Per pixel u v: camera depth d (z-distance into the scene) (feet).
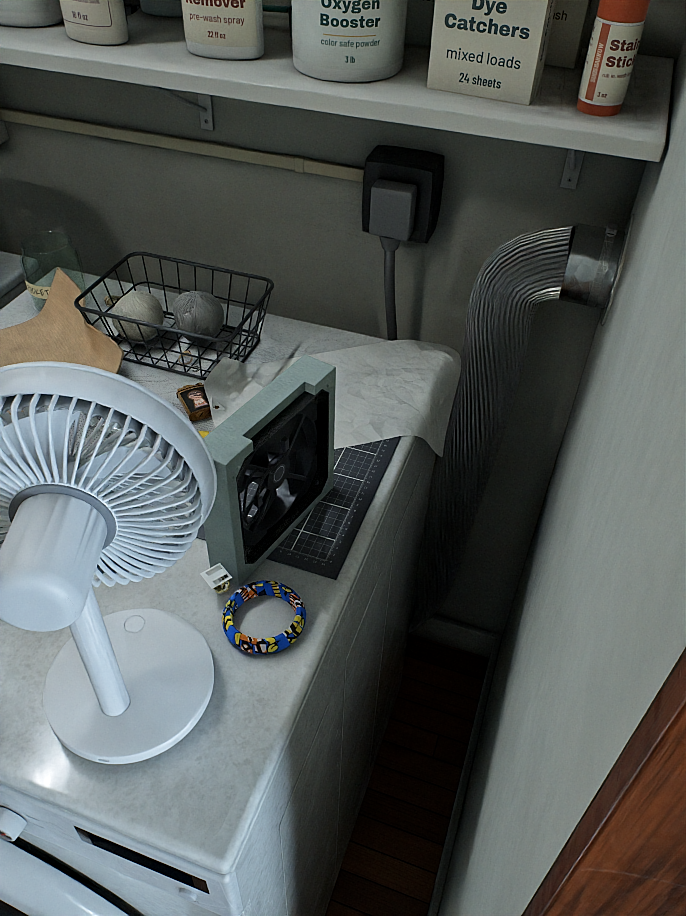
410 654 6.101
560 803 1.200
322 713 2.716
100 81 3.997
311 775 2.802
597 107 2.522
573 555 2.021
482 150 3.555
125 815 2.029
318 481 2.828
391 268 3.821
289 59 2.922
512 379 3.803
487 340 3.629
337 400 3.333
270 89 2.700
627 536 1.227
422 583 5.050
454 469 4.266
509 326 3.554
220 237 4.383
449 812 5.198
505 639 5.149
